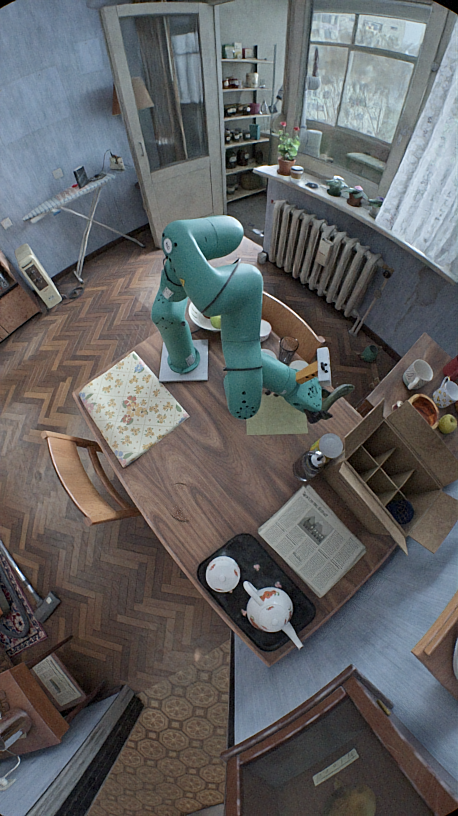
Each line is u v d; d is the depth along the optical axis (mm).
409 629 384
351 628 538
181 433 863
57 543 1388
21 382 1871
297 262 1811
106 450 848
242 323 478
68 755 448
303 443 833
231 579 608
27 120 1004
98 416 875
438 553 519
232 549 715
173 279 556
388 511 548
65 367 1896
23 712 529
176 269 418
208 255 430
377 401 846
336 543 688
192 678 1068
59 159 1439
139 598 1268
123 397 918
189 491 789
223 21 900
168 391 923
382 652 382
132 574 1324
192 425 872
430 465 570
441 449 533
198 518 757
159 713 960
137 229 2543
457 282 1044
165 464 824
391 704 239
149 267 2310
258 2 753
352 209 1193
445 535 465
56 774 327
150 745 848
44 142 1238
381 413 614
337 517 722
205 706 986
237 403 559
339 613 644
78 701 836
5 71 583
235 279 404
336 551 679
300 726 228
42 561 1338
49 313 2165
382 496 655
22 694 580
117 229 2396
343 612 634
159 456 835
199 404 900
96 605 1243
